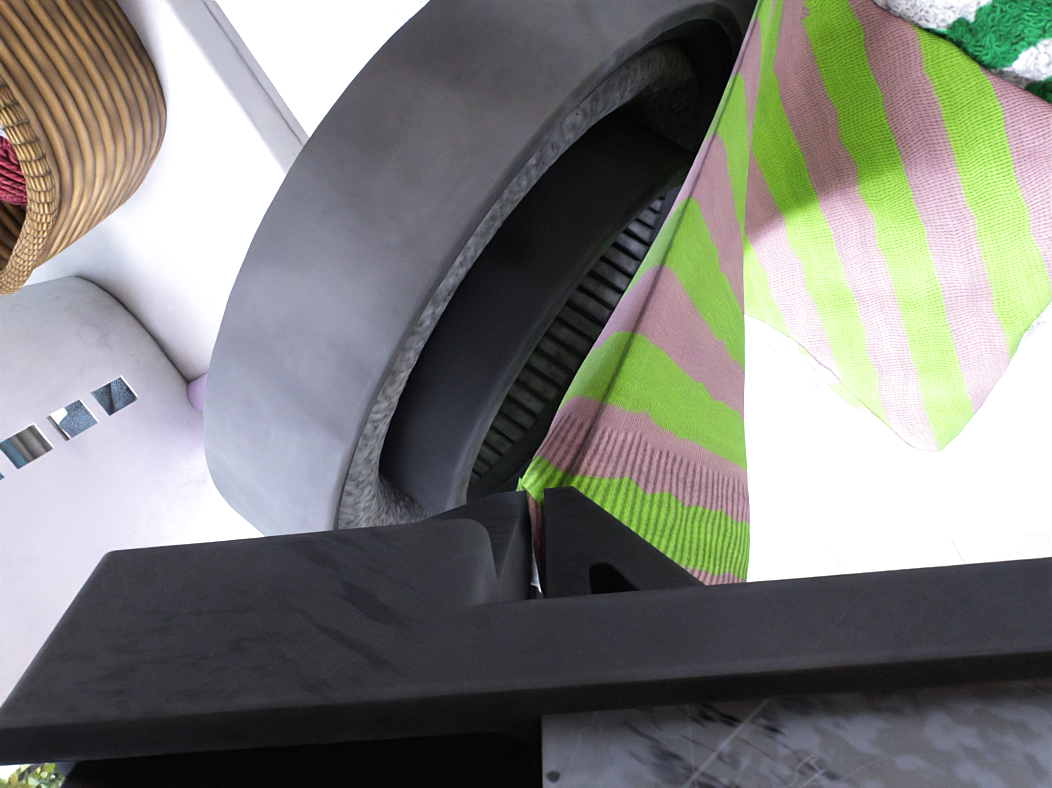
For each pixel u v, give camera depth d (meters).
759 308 0.222
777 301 0.217
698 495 0.137
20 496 0.475
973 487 0.222
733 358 0.154
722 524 0.144
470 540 0.057
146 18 0.370
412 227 0.102
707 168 0.115
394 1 0.243
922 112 0.172
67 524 0.489
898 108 0.174
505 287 0.124
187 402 0.573
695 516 0.136
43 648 0.053
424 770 0.052
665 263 0.112
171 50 0.372
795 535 0.272
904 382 0.200
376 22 0.257
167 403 0.561
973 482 0.221
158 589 0.056
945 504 0.231
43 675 0.050
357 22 0.261
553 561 0.091
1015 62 0.160
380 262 0.103
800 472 0.256
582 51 0.107
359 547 0.057
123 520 0.520
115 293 0.570
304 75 0.290
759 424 0.255
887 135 0.179
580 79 0.104
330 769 0.053
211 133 0.390
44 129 0.338
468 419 0.128
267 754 0.054
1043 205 0.161
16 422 0.488
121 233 0.510
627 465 0.117
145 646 0.052
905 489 0.236
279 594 0.054
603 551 0.091
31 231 0.367
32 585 0.467
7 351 0.501
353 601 0.053
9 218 0.461
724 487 0.145
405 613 0.051
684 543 0.133
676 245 0.113
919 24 0.166
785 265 0.210
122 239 0.514
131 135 0.383
